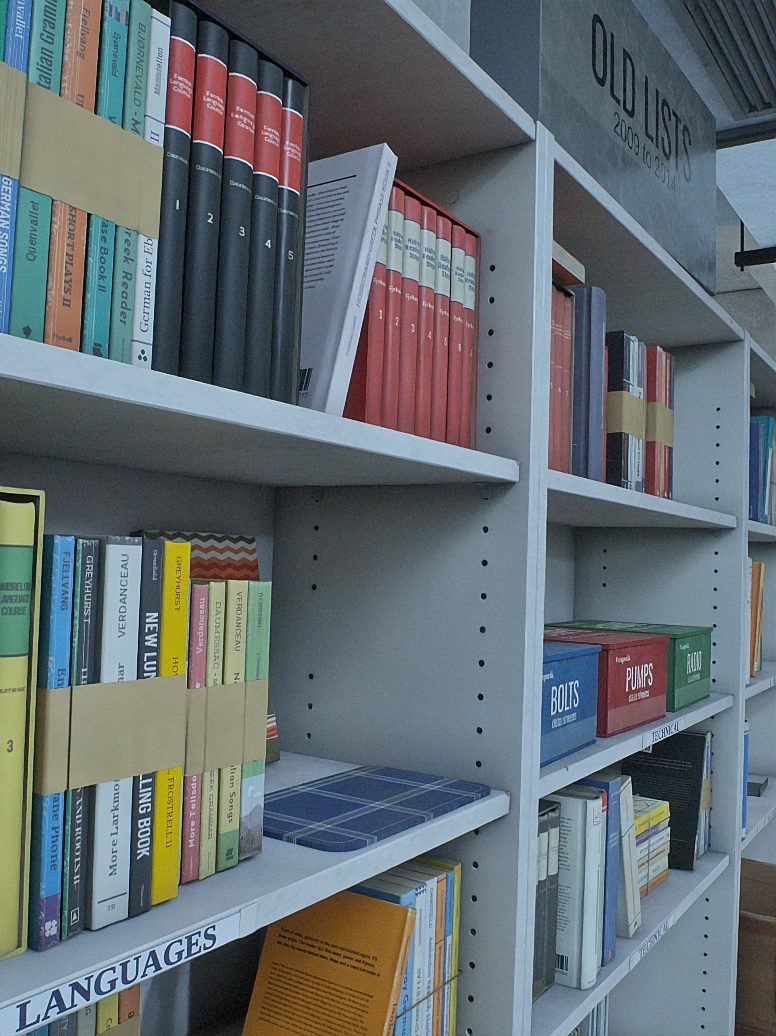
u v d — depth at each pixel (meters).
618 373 1.116
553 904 0.951
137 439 0.580
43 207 0.425
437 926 0.755
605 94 0.969
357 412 0.678
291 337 0.583
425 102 0.741
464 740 0.807
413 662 0.840
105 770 0.461
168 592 0.498
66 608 0.443
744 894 1.754
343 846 0.602
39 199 0.423
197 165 0.516
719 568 1.469
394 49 0.664
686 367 1.517
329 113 0.765
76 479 0.738
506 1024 0.769
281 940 0.728
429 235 0.747
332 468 0.724
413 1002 0.724
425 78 0.704
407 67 0.688
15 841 0.423
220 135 0.528
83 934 0.453
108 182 0.456
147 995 0.798
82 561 0.452
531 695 0.789
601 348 0.992
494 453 0.807
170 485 0.823
